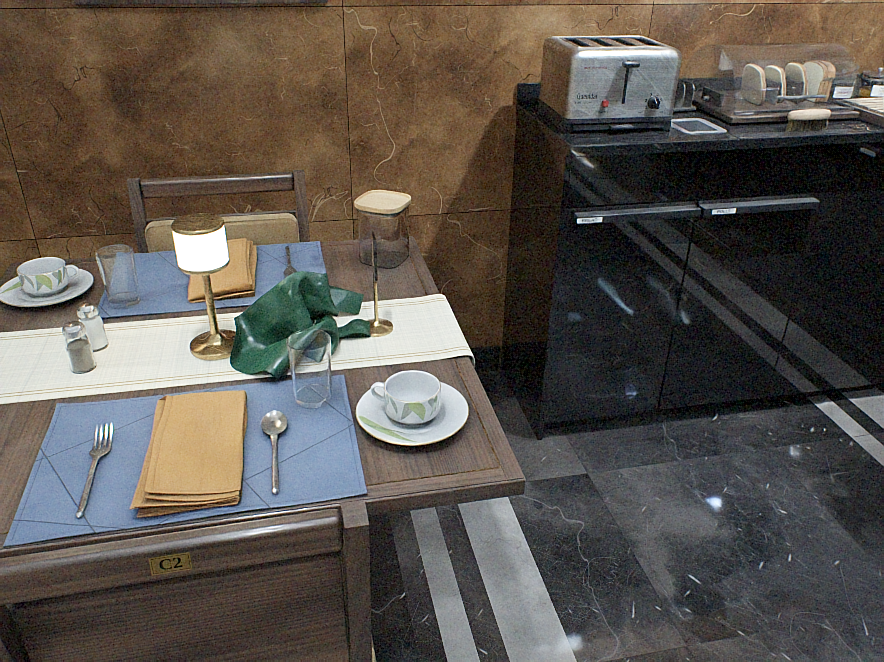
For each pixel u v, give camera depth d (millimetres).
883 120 2020
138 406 1171
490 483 1035
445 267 2431
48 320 1409
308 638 905
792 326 2313
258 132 2094
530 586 1820
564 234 1980
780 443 2327
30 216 2073
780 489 2142
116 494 997
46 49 1883
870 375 2496
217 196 2157
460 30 2077
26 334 1359
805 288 2250
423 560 1886
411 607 1759
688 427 2391
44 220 2086
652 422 2411
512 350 2500
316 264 1642
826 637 1706
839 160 2052
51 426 1121
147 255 1667
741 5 2215
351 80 2080
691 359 2291
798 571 1876
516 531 1979
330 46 2024
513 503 2072
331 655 923
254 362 1272
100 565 746
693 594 1807
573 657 1649
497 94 2188
